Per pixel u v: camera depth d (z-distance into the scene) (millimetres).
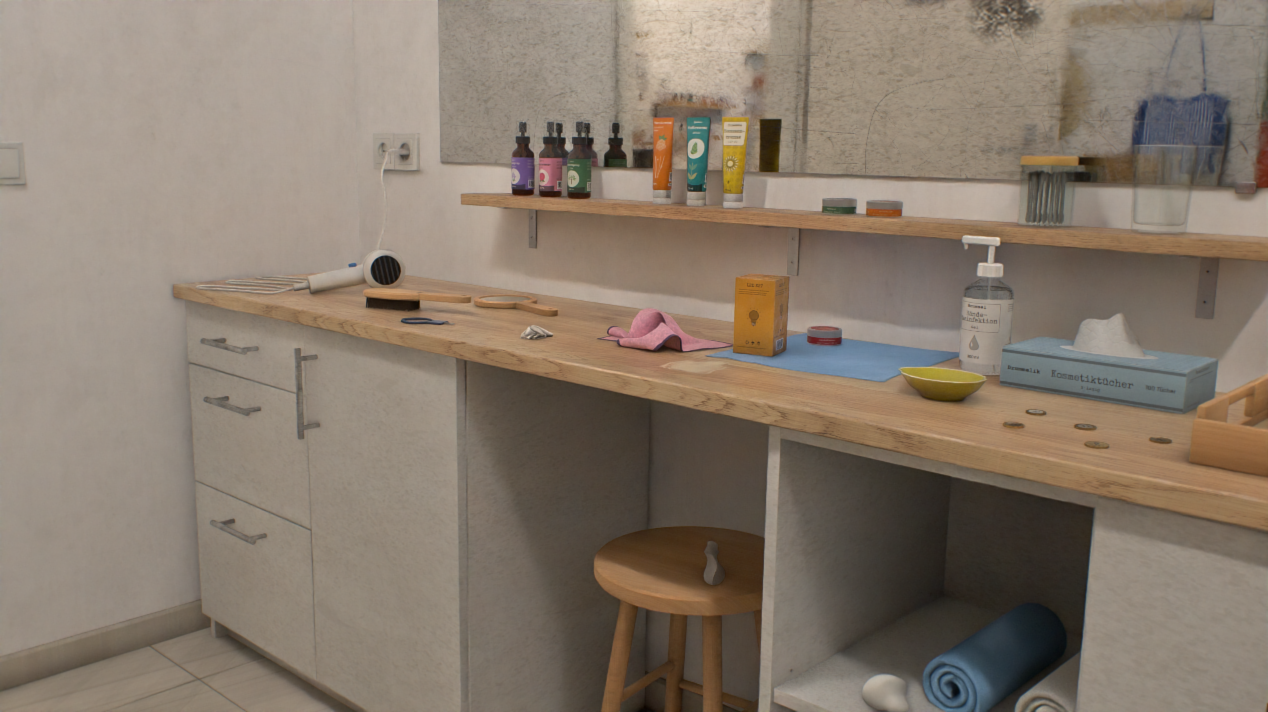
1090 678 1164
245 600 2408
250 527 2354
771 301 1651
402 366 1920
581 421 2043
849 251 1850
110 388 2401
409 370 1907
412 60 2567
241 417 2324
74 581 2400
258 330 2234
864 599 1602
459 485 1858
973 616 1694
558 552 2045
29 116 2216
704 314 2075
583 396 2038
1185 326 1513
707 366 1595
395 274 2295
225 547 2441
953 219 1700
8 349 2245
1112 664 1146
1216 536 1064
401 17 2575
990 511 1709
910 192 1763
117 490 2441
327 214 2722
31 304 2265
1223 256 1369
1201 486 1053
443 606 1922
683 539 1931
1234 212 1456
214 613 2515
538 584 2019
